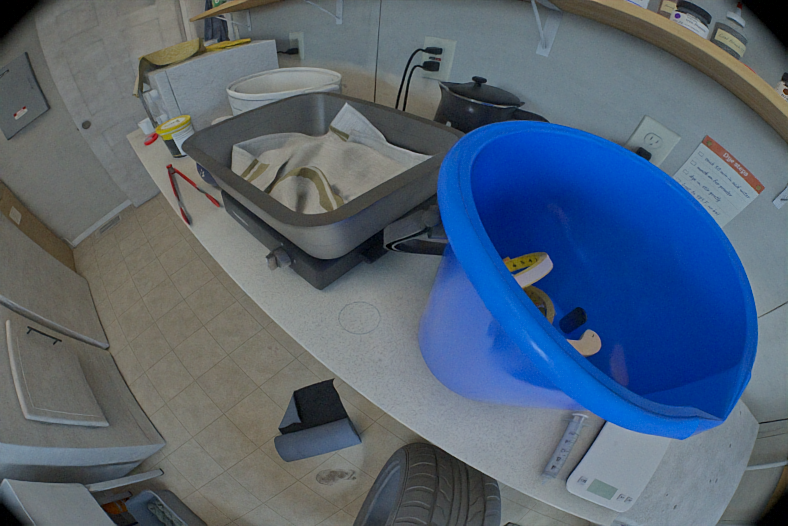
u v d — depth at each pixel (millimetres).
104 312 1153
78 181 1155
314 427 915
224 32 1066
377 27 448
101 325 1105
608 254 269
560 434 272
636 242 231
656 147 314
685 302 171
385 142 385
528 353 84
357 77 631
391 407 295
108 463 501
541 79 372
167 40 844
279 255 343
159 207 1647
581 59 287
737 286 113
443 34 396
